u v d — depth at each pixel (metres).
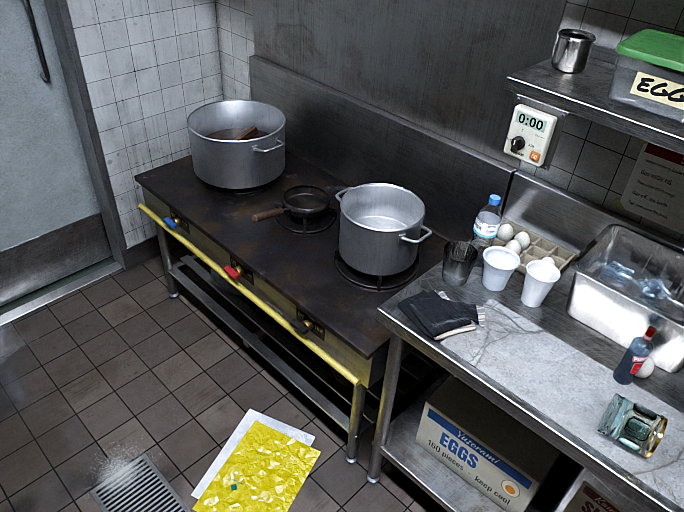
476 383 1.120
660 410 1.064
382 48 1.666
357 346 1.398
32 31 1.804
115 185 2.241
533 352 1.170
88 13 1.834
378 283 1.550
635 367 1.071
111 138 2.126
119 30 1.942
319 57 1.879
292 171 2.074
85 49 1.886
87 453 1.774
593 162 1.350
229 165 1.806
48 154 2.101
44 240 2.262
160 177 1.991
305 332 1.525
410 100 1.677
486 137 1.540
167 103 2.235
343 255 1.581
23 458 1.744
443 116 1.615
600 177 1.354
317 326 1.530
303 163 2.127
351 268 1.641
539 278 1.288
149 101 2.170
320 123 1.979
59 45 1.889
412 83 1.643
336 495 1.713
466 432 1.427
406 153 1.742
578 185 1.406
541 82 1.081
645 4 1.117
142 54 2.051
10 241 2.154
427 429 1.545
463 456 1.482
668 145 0.934
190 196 1.902
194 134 1.792
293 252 1.687
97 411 1.903
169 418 1.899
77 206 2.302
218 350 2.155
